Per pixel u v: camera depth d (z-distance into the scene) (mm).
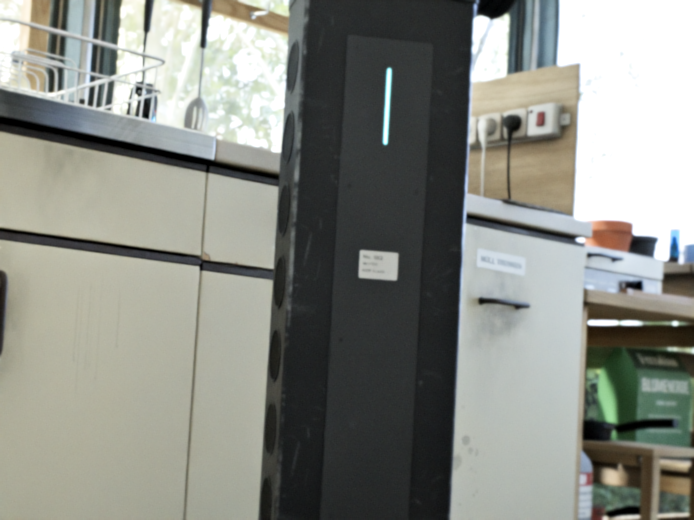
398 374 1331
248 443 1830
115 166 1682
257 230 1848
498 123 2573
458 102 1364
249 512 1829
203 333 1778
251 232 1841
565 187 2459
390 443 1325
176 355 1745
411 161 1349
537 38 3367
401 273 1339
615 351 3429
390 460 1324
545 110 2476
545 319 2313
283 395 1314
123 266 1688
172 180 1746
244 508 1823
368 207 1338
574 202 2445
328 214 1333
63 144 1629
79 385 1639
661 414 3395
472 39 1372
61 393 1620
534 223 2270
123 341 1686
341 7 1351
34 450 1593
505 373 2232
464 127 1363
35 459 1593
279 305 1361
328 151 1338
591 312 2739
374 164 1343
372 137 1344
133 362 1697
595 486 7546
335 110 1342
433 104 1360
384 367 1330
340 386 1321
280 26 2690
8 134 1575
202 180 1781
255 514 1837
